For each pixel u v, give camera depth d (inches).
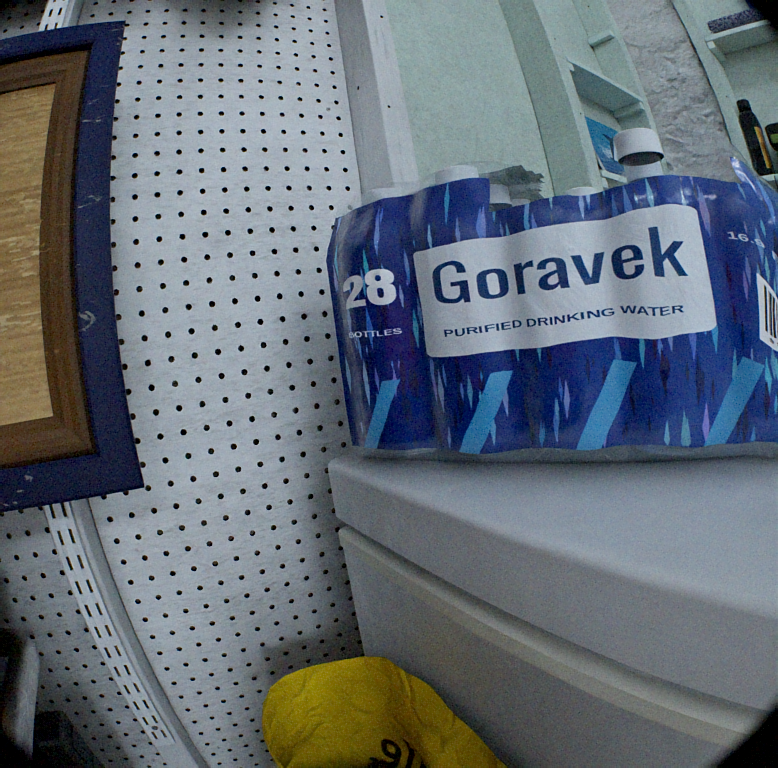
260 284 19.77
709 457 9.20
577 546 6.97
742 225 7.34
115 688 15.59
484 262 11.22
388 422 13.30
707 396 8.50
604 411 9.99
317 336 21.10
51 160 11.27
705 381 8.46
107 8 14.84
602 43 34.72
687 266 8.36
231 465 19.14
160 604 17.23
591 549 6.75
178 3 16.73
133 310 17.08
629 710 5.57
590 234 9.67
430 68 25.33
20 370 10.99
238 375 19.33
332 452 21.47
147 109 16.76
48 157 11.27
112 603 14.01
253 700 19.05
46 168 11.27
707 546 5.66
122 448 11.65
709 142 30.22
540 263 10.26
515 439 11.50
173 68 17.13
